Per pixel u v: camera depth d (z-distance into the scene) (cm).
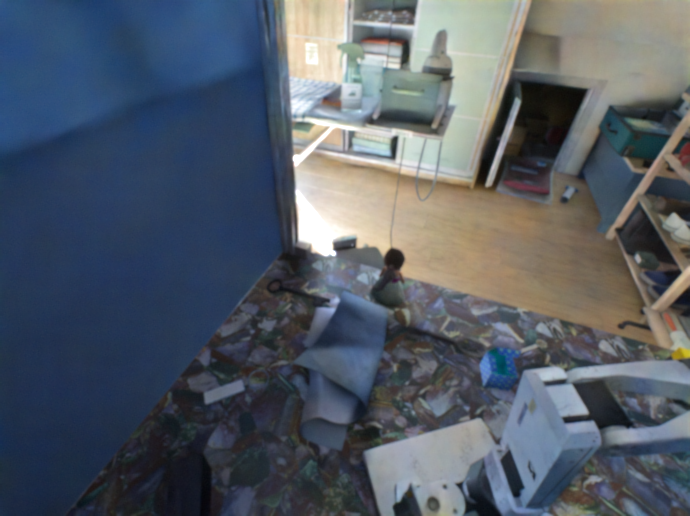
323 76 257.9
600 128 243.1
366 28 260.9
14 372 29.0
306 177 268.3
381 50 238.7
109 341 37.4
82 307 33.4
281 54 49.7
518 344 57.7
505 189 265.7
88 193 31.2
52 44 25.8
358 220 224.3
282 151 58.7
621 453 21.1
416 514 32.7
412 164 270.6
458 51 215.8
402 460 41.8
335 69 251.7
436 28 212.7
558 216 237.9
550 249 208.0
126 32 30.8
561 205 249.9
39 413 31.9
